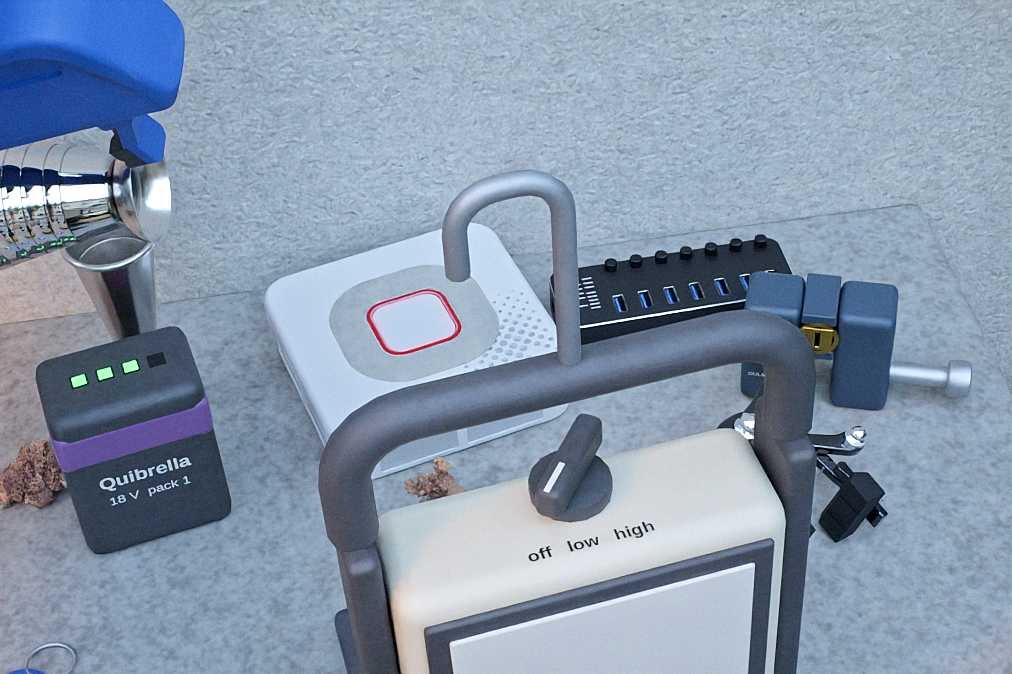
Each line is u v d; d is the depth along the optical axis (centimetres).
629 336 59.5
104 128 72.7
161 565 87.0
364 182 97.5
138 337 84.8
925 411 91.7
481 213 100.1
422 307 94.0
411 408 57.7
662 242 102.3
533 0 91.1
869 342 88.4
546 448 91.2
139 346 84.3
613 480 64.7
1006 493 87.5
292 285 95.7
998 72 98.4
